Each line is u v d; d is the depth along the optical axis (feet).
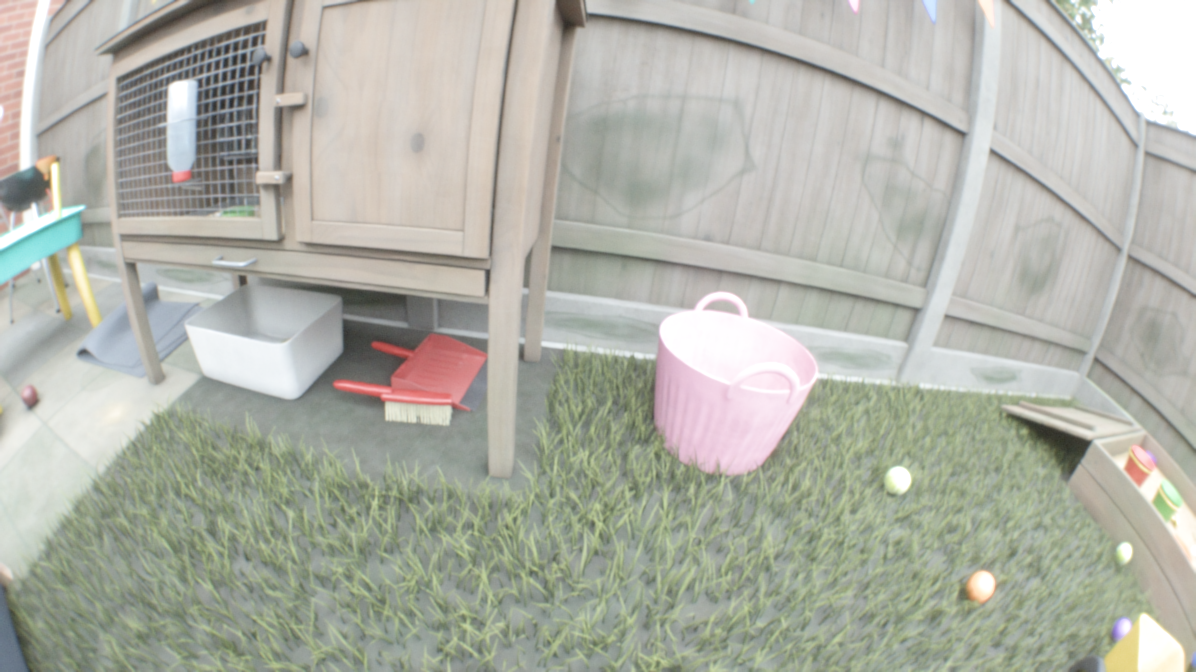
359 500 2.023
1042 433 3.522
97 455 1.535
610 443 3.086
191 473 1.881
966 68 3.025
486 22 1.496
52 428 1.389
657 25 3.163
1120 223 3.465
